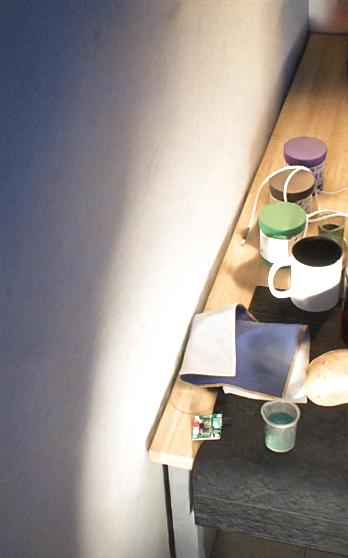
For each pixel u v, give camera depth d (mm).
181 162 1349
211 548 2056
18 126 807
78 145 949
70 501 1082
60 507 1052
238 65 1628
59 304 960
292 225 1600
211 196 1568
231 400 1416
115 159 1066
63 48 877
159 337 1368
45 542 1020
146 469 1403
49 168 885
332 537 1339
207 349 1483
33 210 863
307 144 1791
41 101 846
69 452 1055
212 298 1601
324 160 1789
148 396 1355
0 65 758
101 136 1011
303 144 1792
